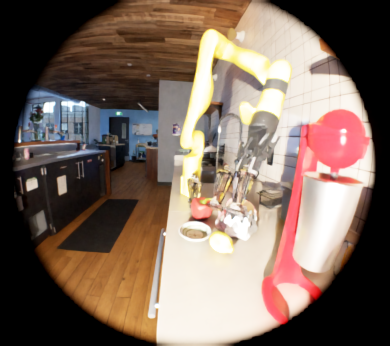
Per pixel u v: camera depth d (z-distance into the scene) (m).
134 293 1.074
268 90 0.428
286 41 0.830
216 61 2.567
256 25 1.178
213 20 1.574
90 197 2.421
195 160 0.759
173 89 3.589
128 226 2.015
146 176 4.818
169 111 3.662
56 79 3.184
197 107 0.670
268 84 0.433
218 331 0.199
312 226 0.196
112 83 3.767
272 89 0.422
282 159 0.919
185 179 0.783
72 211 1.935
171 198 0.754
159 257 0.656
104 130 7.380
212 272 0.326
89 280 1.123
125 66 2.824
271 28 0.967
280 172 0.935
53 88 3.796
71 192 1.922
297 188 0.253
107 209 2.444
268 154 0.368
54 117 6.992
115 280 1.170
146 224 2.099
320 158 0.198
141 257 1.477
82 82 3.585
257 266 0.344
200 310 0.238
